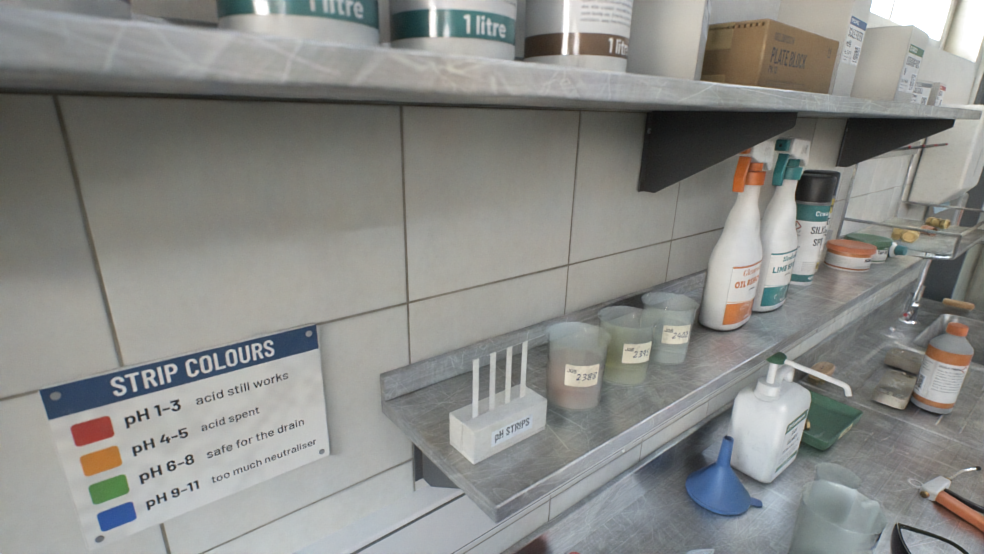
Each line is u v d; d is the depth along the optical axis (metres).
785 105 0.468
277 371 0.453
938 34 1.794
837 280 0.966
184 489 0.430
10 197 0.317
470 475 0.425
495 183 0.560
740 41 0.520
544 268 0.650
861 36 0.699
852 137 1.160
